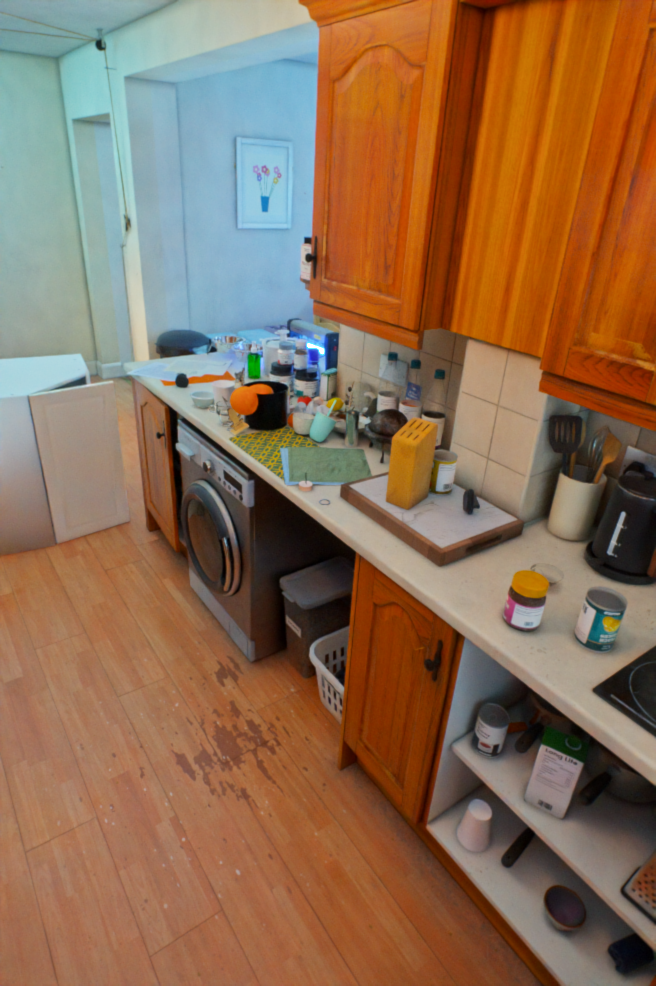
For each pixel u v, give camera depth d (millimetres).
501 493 1632
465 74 1360
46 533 3017
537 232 1339
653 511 1337
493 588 1370
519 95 1299
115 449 3081
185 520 2478
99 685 2248
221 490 2203
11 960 1458
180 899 1599
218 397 2251
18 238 4848
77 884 1620
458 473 1749
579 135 1213
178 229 4139
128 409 4860
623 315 1127
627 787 1375
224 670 2345
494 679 1508
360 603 1622
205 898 1604
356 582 1614
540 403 1463
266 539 2144
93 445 2993
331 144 1705
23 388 2784
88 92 4148
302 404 2318
